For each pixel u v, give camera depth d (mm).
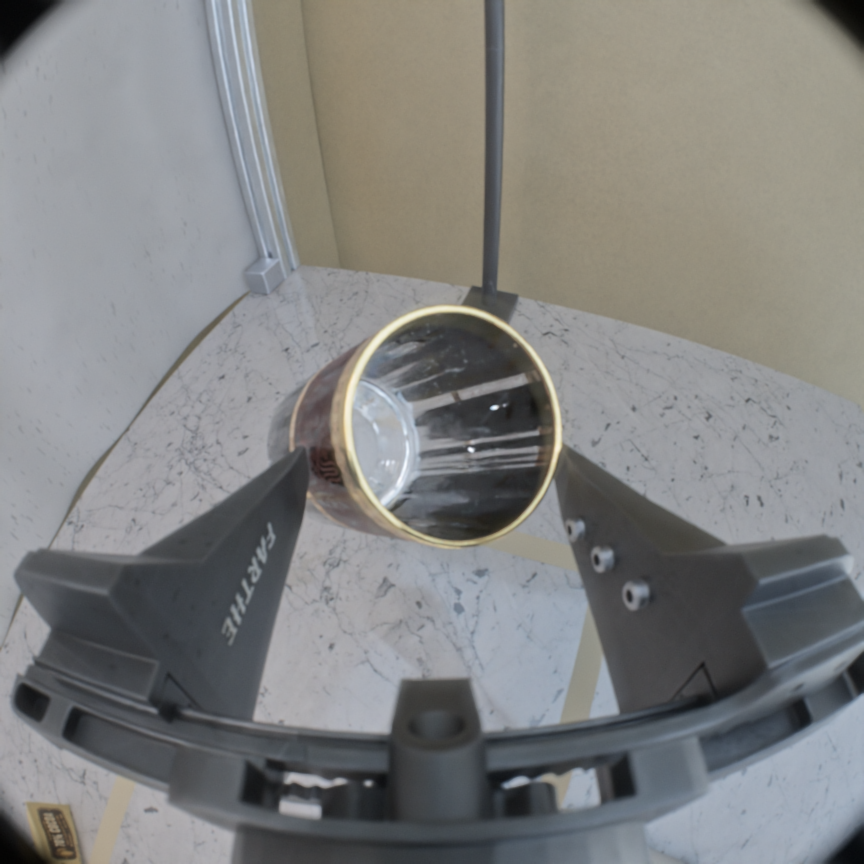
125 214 349
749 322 721
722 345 789
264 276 547
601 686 266
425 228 849
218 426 426
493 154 363
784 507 339
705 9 323
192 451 407
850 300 561
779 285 631
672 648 68
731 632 52
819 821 142
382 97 642
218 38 310
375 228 885
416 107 644
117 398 409
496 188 392
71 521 355
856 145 349
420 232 860
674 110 493
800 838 139
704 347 480
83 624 51
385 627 303
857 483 344
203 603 71
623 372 453
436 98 621
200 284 500
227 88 368
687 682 62
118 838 166
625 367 458
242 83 361
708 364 461
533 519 353
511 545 340
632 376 449
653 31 398
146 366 448
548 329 499
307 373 467
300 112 656
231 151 444
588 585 104
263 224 536
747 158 494
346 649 293
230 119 403
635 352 473
